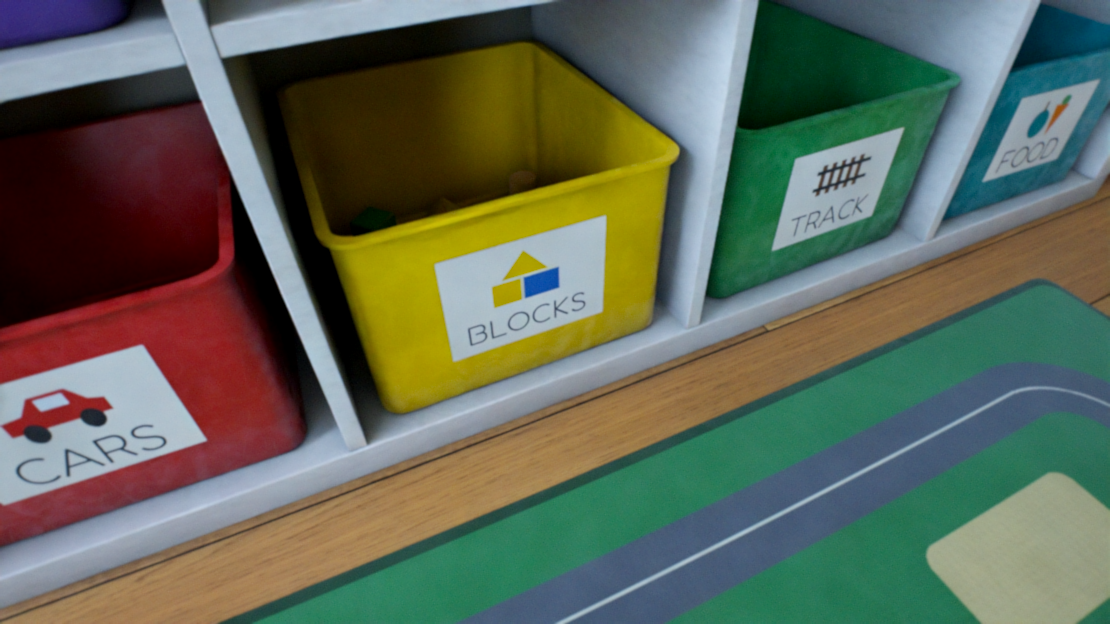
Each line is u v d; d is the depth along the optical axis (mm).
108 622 464
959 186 737
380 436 547
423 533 518
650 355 636
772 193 596
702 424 593
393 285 466
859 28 733
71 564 473
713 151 504
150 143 618
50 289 665
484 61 713
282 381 499
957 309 709
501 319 537
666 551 495
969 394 606
